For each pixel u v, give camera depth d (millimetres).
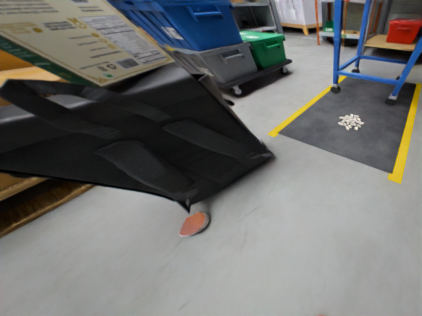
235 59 800
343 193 483
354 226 413
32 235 387
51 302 303
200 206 446
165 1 501
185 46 668
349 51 1817
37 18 157
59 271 337
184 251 367
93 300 306
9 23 144
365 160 578
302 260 358
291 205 452
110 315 292
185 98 277
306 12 2306
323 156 595
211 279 331
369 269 347
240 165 471
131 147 259
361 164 569
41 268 341
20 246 370
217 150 354
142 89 226
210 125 347
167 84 241
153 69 257
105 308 298
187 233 378
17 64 406
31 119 175
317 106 865
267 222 417
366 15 861
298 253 367
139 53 232
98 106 205
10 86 148
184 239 385
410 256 366
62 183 494
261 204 453
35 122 178
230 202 456
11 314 291
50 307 298
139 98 228
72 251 364
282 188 492
